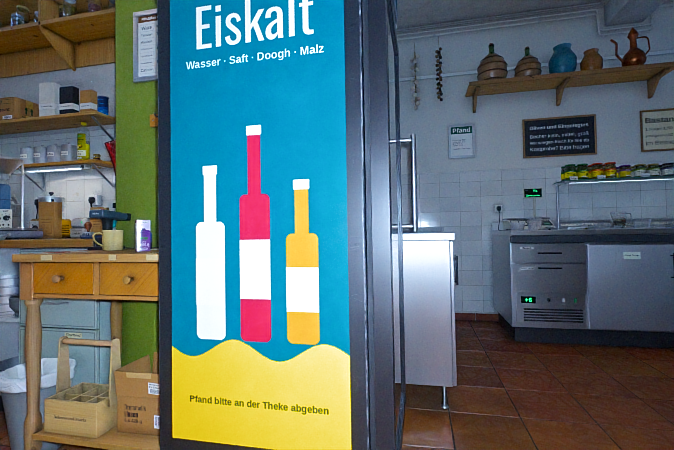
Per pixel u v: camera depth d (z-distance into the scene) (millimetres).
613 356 2597
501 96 3689
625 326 2745
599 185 3482
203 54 1011
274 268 955
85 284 1301
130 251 1423
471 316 3704
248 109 979
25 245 1802
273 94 965
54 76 2657
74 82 2618
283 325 946
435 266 1883
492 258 3675
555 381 2190
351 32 923
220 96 998
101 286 1287
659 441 1560
